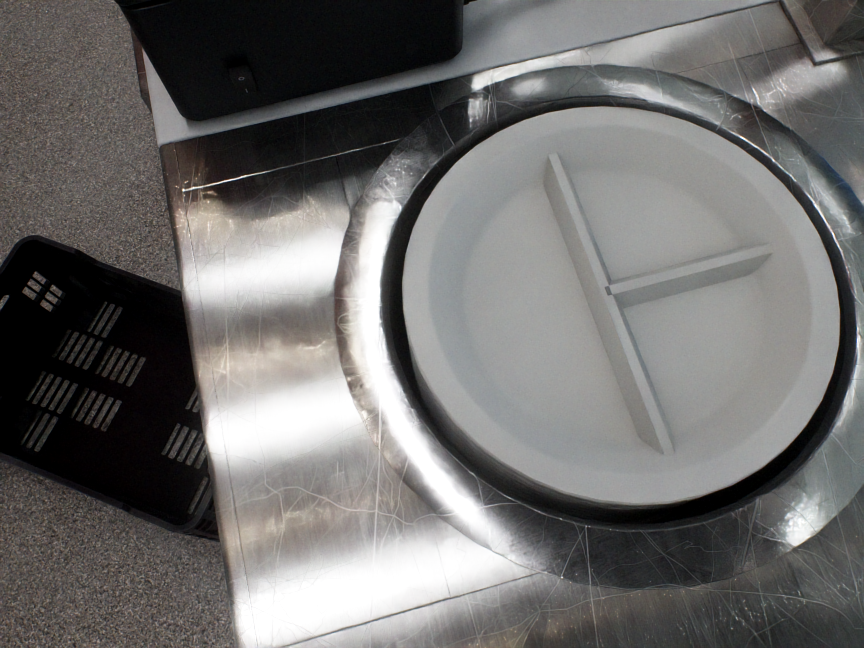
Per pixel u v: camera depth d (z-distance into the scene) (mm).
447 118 480
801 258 429
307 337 429
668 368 426
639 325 436
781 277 434
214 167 473
